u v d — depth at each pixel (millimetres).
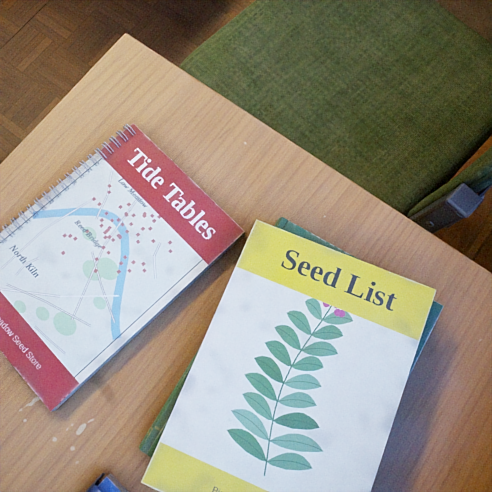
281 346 356
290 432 340
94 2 1364
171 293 395
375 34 797
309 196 425
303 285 367
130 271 400
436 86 767
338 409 344
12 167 436
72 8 1360
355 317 361
